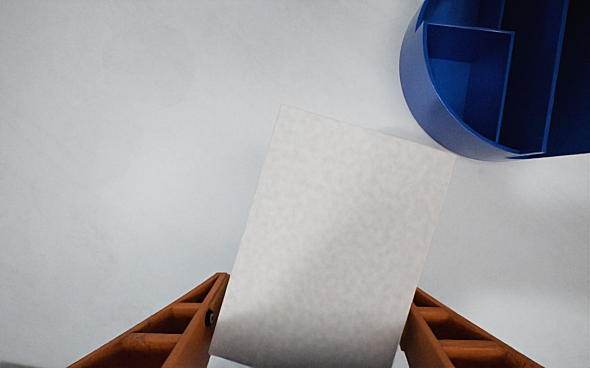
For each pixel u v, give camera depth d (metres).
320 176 0.081
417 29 0.184
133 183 0.229
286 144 0.081
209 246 0.227
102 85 0.229
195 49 0.225
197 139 0.226
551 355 0.216
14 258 0.233
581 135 0.153
